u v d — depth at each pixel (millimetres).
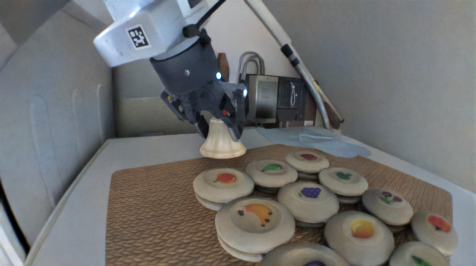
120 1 120
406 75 373
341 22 453
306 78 720
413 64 327
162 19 121
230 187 188
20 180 125
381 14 317
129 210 161
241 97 226
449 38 185
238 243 120
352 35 456
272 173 222
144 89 652
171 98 277
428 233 93
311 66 782
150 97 666
